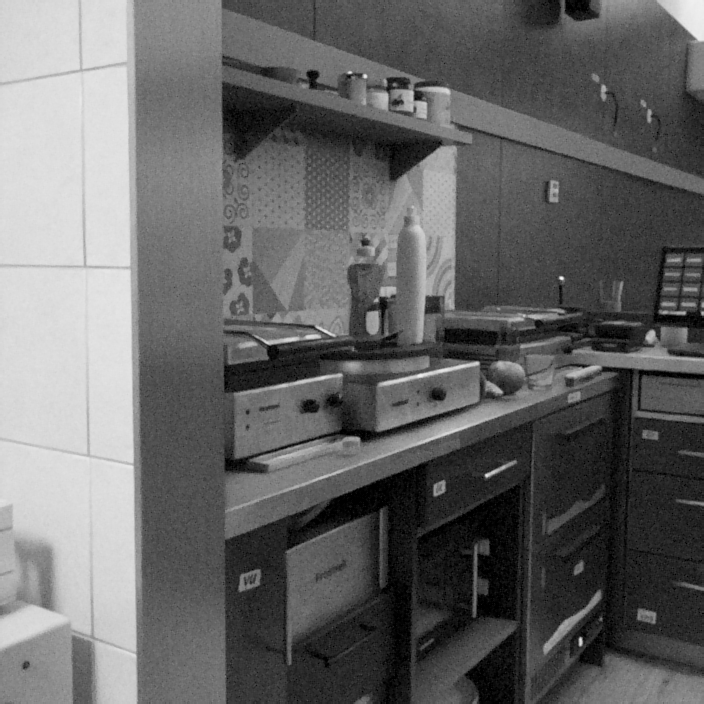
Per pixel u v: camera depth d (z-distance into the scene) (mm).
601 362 2660
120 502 926
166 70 898
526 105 3306
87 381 943
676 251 2688
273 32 2022
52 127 943
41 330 978
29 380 996
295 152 2129
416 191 2629
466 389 1892
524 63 3268
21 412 1008
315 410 1502
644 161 4586
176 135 915
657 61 4750
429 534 1932
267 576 1267
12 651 873
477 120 2927
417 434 1662
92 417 941
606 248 4197
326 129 2199
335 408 1585
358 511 1643
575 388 2272
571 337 2748
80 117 918
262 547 1253
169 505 936
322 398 1548
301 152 2149
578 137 3741
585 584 2488
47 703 912
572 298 3842
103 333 922
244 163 1976
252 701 1254
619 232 4354
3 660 865
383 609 1652
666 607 2628
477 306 3048
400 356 1726
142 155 878
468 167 2931
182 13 912
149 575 917
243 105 1860
